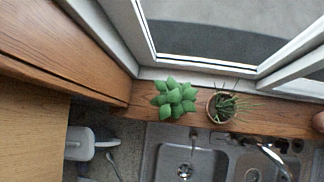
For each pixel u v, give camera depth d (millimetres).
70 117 881
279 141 709
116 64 471
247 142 623
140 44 448
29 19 168
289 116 585
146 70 637
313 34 256
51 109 336
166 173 986
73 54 273
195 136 738
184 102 451
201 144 803
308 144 743
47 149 330
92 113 871
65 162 855
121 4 280
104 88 416
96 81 370
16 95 240
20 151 254
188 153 989
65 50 250
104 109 867
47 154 330
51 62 223
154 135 828
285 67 400
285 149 659
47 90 318
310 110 577
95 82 366
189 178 969
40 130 306
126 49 478
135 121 846
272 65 434
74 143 573
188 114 623
